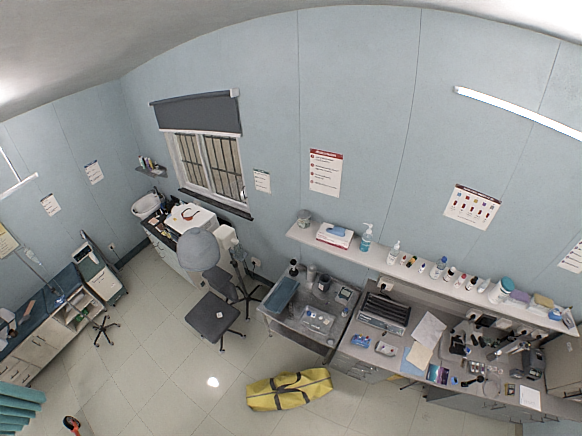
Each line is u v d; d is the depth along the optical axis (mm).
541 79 389
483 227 890
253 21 889
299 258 1943
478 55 505
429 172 938
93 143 1934
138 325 2070
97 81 1453
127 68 1453
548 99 407
